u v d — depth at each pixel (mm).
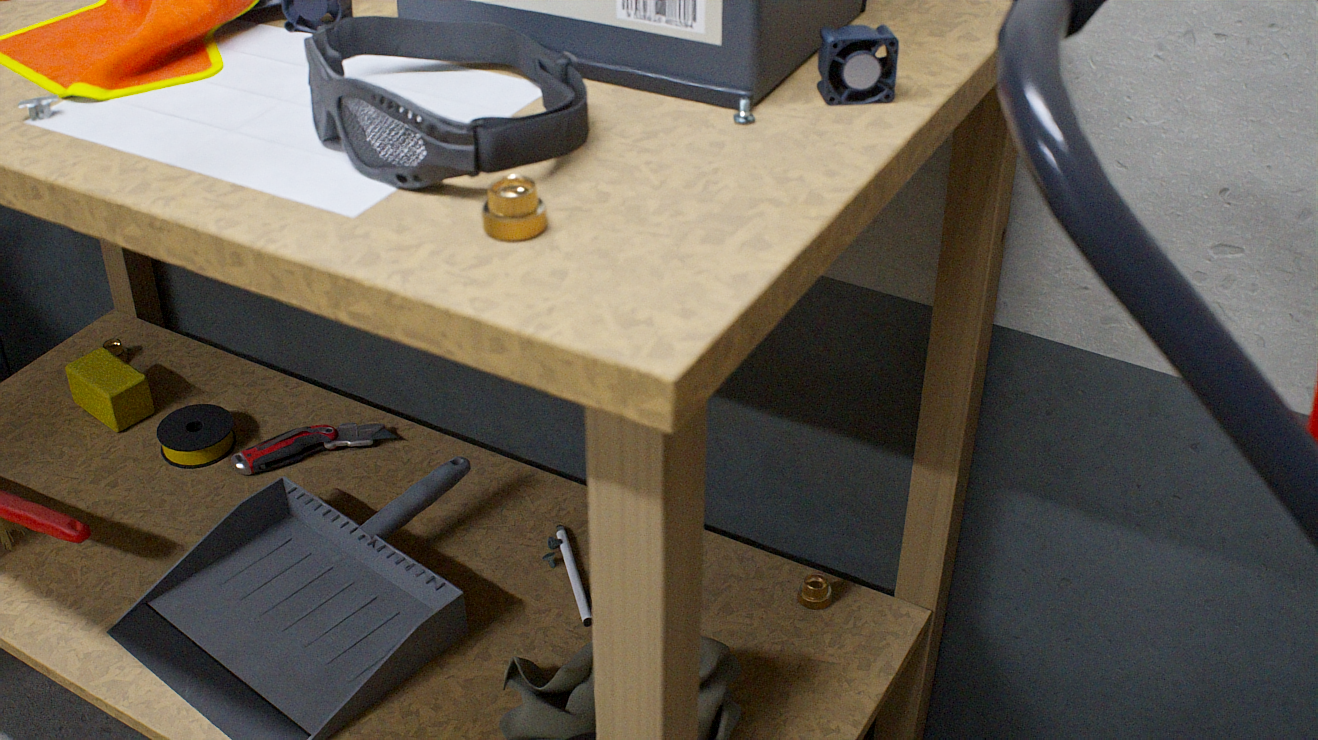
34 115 785
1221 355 431
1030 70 448
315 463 1428
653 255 652
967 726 1377
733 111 783
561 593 1273
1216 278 1021
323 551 1314
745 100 764
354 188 709
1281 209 968
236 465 1400
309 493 1314
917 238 1138
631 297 622
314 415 1496
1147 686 1239
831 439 1285
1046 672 1291
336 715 1128
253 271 674
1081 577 1218
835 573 1365
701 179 715
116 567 1296
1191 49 947
